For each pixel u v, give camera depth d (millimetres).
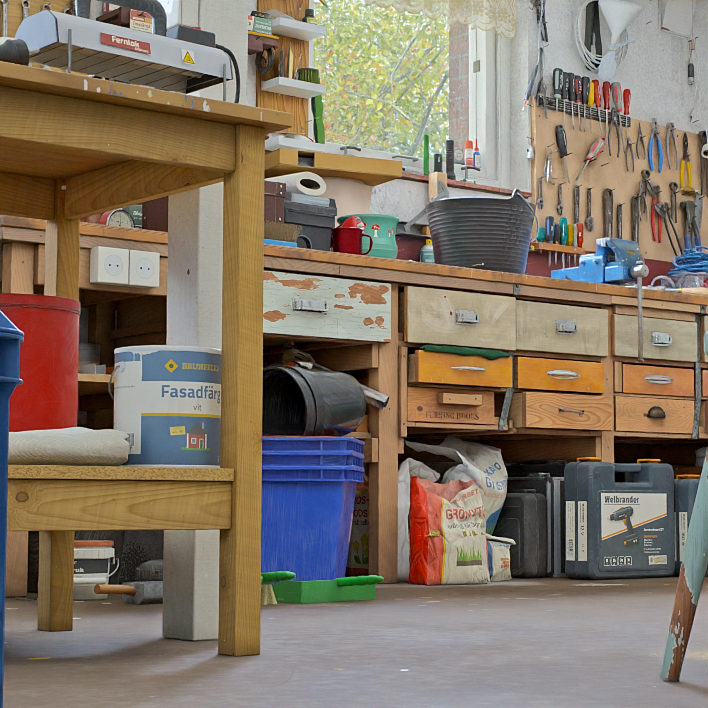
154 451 2446
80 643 2636
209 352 2489
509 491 5098
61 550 2885
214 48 2533
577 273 5301
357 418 4296
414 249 5386
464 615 3309
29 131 2290
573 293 5004
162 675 2167
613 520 4826
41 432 2332
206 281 2743
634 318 5175
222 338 2500
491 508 4819
